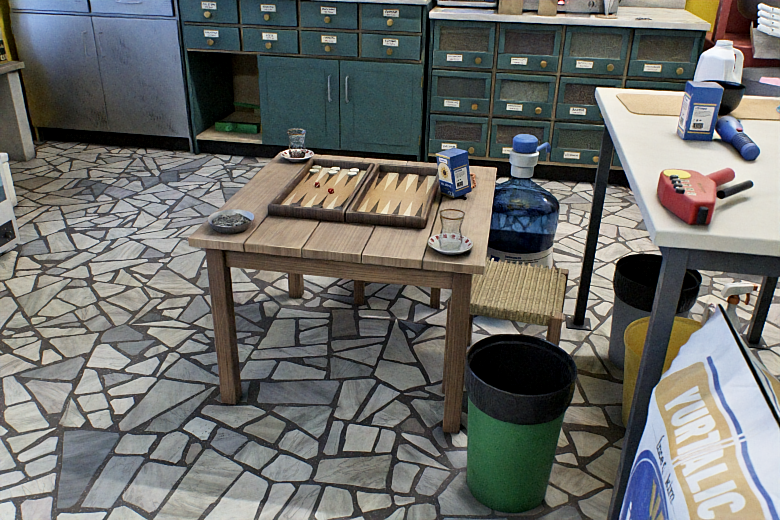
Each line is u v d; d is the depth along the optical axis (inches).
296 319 89.81
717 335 43.46
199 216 120.02
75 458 66.01
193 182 135.20
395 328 88.25
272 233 65.69
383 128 140.02
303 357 82.06
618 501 53.30
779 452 33.50
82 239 110.47
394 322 89.64
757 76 125.31
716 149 57.76
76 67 146.92
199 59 146.88
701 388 40.64
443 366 74.68
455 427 69.91
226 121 157.82
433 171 80.57
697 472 35.77
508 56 129.93
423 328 88.46
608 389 77.56
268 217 69.18
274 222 68.07
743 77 115.71
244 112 167.68
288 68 138.11
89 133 155.79
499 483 59.48
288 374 78.88
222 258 66.16
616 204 129.15
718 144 59.10
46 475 63.99
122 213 120.43
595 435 70.51
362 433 70.06
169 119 148.34
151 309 91.35
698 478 35.47
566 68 129.05
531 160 86.54
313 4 132.04
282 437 69.33
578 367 81.29
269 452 67.30
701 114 58.96
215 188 132.46
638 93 76.53
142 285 97.19
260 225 67.34
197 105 148.02
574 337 87.19
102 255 105.44
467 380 57.86
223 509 60.70
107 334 85.62
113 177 136.94
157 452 66.98
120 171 140.12
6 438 68.38
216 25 137.79
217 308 68.70
